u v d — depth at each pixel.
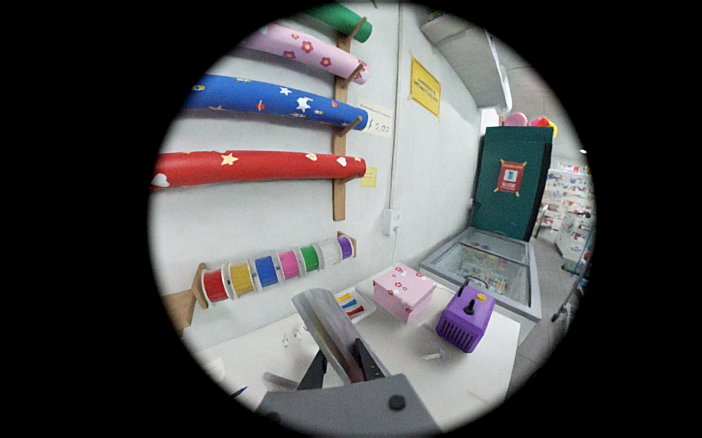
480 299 0.401
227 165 0.223
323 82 0.352
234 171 0.235
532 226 1.172
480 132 1.339
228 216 0.299
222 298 0.244
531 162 1.091
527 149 1.091
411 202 0.780
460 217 1.465
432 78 0.648
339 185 0.460
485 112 1.392
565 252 2.485
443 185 0.998
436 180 0.910
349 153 0.472
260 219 0.350
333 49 0.272
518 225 1.267
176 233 0.230
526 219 1.206
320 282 0.525
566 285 1.676
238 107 0.218
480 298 0.402
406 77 0.537
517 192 1.230
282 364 0.306
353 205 0.538
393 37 0.437
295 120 0.341
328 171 0.364
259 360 0.302
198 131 0.217
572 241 2.359
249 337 0.355
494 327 0.418
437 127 0.780
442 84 0.718
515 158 1.185
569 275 1.898
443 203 1.070
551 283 1.775
